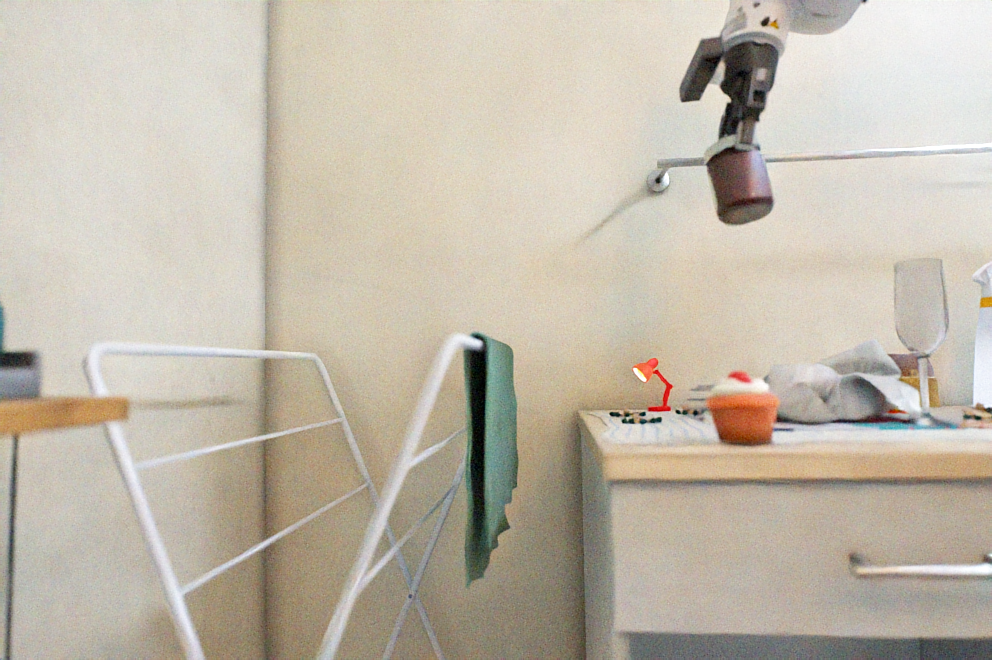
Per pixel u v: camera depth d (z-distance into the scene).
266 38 1.252
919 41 1.112
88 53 0.756
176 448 0.922
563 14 1.192
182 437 0.938
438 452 1.174
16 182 0.648
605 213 1.162
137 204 0.845
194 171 0.986
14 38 0.648
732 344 1.122
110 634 0.771
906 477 0.559
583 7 1.188
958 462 0.554
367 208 1.216
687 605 0.589
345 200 1.222
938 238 1.091
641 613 0.593
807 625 0.576
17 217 0.648
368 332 1.202
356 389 1.199
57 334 0.699
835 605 0.574
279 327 1.223
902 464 0.559
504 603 1.144
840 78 1.125
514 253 1.177
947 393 1.076
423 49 1.221
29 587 0.652
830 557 0.576
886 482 0.574
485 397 0.880
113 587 0.779
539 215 1.176
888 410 0.824
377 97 1.226
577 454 1.144
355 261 1.213
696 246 1.139
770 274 1.121
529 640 1.135
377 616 1.170
